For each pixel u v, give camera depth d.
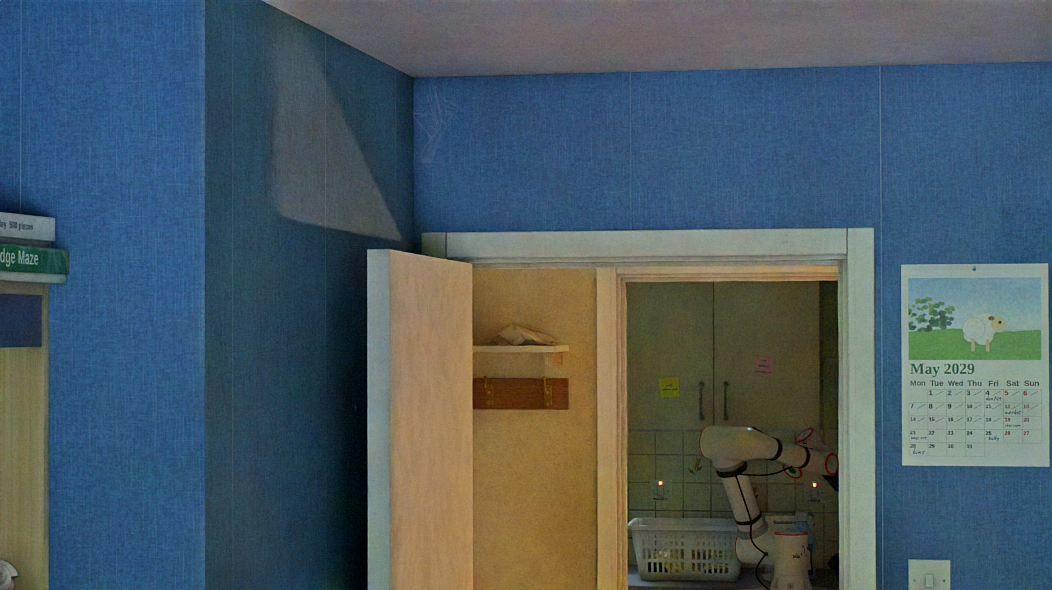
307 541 3.631
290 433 3.535
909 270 4.230
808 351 7.617
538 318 5.802
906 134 4.239
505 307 5.821
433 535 3.962
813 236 4.258
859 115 4.258
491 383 5.807
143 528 3.119
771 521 7.753
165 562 3.111
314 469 3.678
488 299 5.830
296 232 3.577
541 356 5.799
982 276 4.202
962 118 4.218
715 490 7.995
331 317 3.793
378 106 4.142
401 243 4.326
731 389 7.669
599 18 3.598
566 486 5.779
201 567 3.100
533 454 5.799
